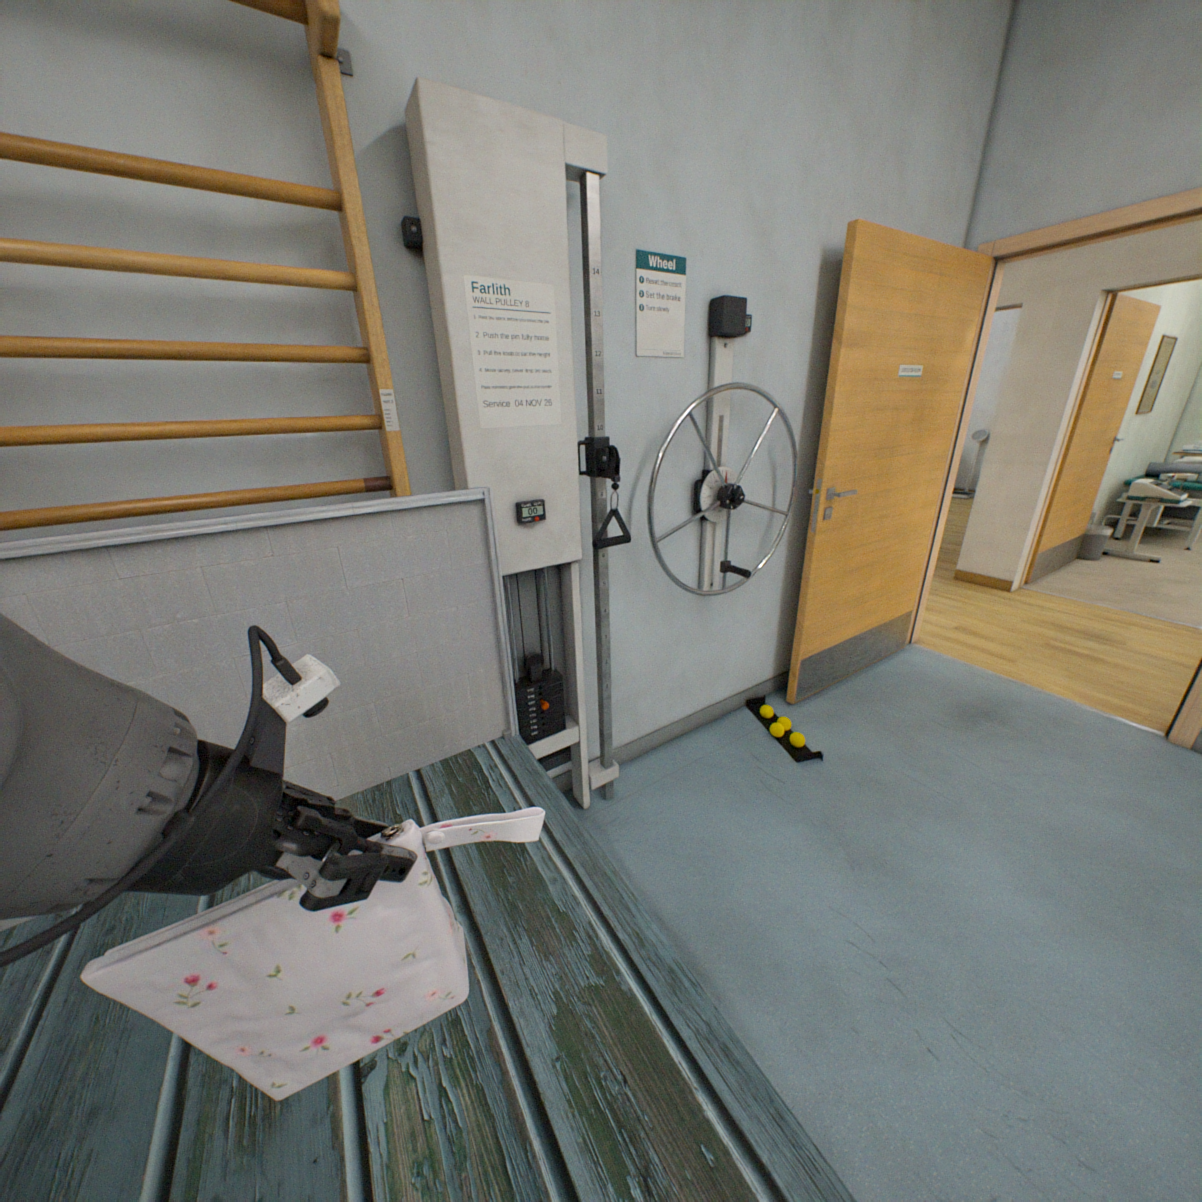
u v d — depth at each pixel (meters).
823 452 2.026
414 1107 0.568
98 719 0.209
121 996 0.326
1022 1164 0.967
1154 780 1.909
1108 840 1.660
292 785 0.358
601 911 0.783
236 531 0.804
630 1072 0.591
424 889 0.380
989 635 3.117
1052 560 4.087
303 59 0.976
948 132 2.073
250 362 1.067
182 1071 0.607
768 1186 0.501
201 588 0.800
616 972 0.697
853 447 2.102
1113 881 1.520
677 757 2.131
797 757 2.101
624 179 1.390
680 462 1.805
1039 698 2.451
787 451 2.110
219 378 1.047
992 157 2.221
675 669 2.128
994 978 1.278
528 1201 0.497
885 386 2.098
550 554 1.430
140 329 0.963
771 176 1.656
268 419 1.014
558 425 1.325
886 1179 0.955
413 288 1.191
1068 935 1.373
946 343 2.258
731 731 2.288
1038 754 2.069
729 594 2.179
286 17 0.870
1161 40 1.764
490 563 1.060
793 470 2.008
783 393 1.992
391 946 0.379
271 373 1.091
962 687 2.568
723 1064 0.595
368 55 1.026
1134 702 2.392
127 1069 0.611
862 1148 0.996
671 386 1.684
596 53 1.258
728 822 1.788
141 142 0.895
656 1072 0.591
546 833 0.932
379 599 0.960
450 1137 0.543
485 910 0.791
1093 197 1.983
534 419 1.283
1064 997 1.233
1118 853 1.612
